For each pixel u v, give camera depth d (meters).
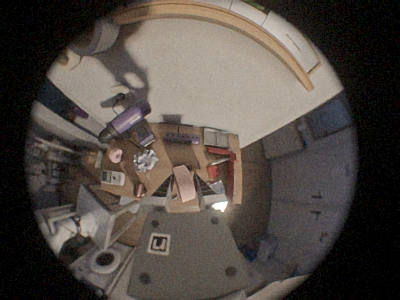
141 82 0.175
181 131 0.410
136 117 0.195
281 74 0.086
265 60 0.076
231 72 0.141
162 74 0.161
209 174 0.374
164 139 0.364
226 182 0.380
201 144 0.408
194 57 0.116
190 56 0.114
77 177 0.817
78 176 0.830
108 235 0.255
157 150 0.370
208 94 0.229
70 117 0.351
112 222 0.300
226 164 0.402
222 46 0.081
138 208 0.868
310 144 0.600
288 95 0.128
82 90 0.108
